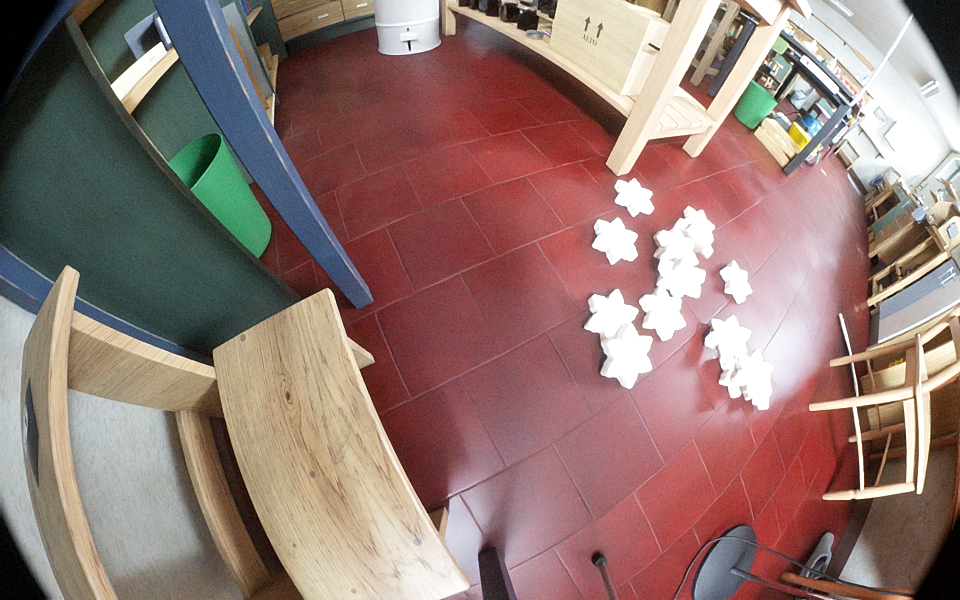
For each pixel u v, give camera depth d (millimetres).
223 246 339
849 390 564
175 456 294
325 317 327
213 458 309
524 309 615
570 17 609
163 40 166
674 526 446
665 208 763
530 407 542
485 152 787
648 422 537
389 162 756
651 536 440
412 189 719
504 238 677
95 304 198
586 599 387
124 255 208
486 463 499
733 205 823
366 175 735
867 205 1520
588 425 533
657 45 503
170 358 210
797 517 403
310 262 628
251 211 541
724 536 397
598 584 401
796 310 677
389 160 759
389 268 632
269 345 308
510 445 514
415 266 637
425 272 633
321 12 993
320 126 827
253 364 298
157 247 249
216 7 79
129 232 195
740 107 1137
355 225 671
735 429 528
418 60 1036
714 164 910
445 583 225
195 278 343
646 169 824
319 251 385
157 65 137
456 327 592
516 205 716
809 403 549
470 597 390
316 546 227
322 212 683
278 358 304
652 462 504
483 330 593
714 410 547
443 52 1080
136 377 175
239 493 412
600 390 560
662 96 508
